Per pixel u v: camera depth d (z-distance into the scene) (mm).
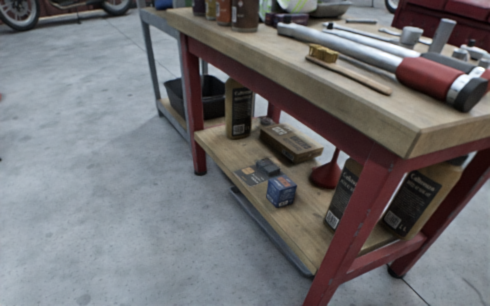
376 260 672
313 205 776
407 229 662
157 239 979
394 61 374
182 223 1027
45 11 3831
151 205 1091
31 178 1221
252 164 901
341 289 853
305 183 839
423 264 915
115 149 1359
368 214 446
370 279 876
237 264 910
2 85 2028
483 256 940
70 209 1083
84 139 1431
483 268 907
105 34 2999
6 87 1994
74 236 991
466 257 936
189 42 793
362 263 664
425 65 339
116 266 906
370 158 396
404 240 690
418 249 763
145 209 1076
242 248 952
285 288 854
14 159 1327
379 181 398
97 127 1514
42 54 2553
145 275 884
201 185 1168
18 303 822
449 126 307
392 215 679
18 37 3130
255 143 985
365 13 4024
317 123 474
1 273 892
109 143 1398
